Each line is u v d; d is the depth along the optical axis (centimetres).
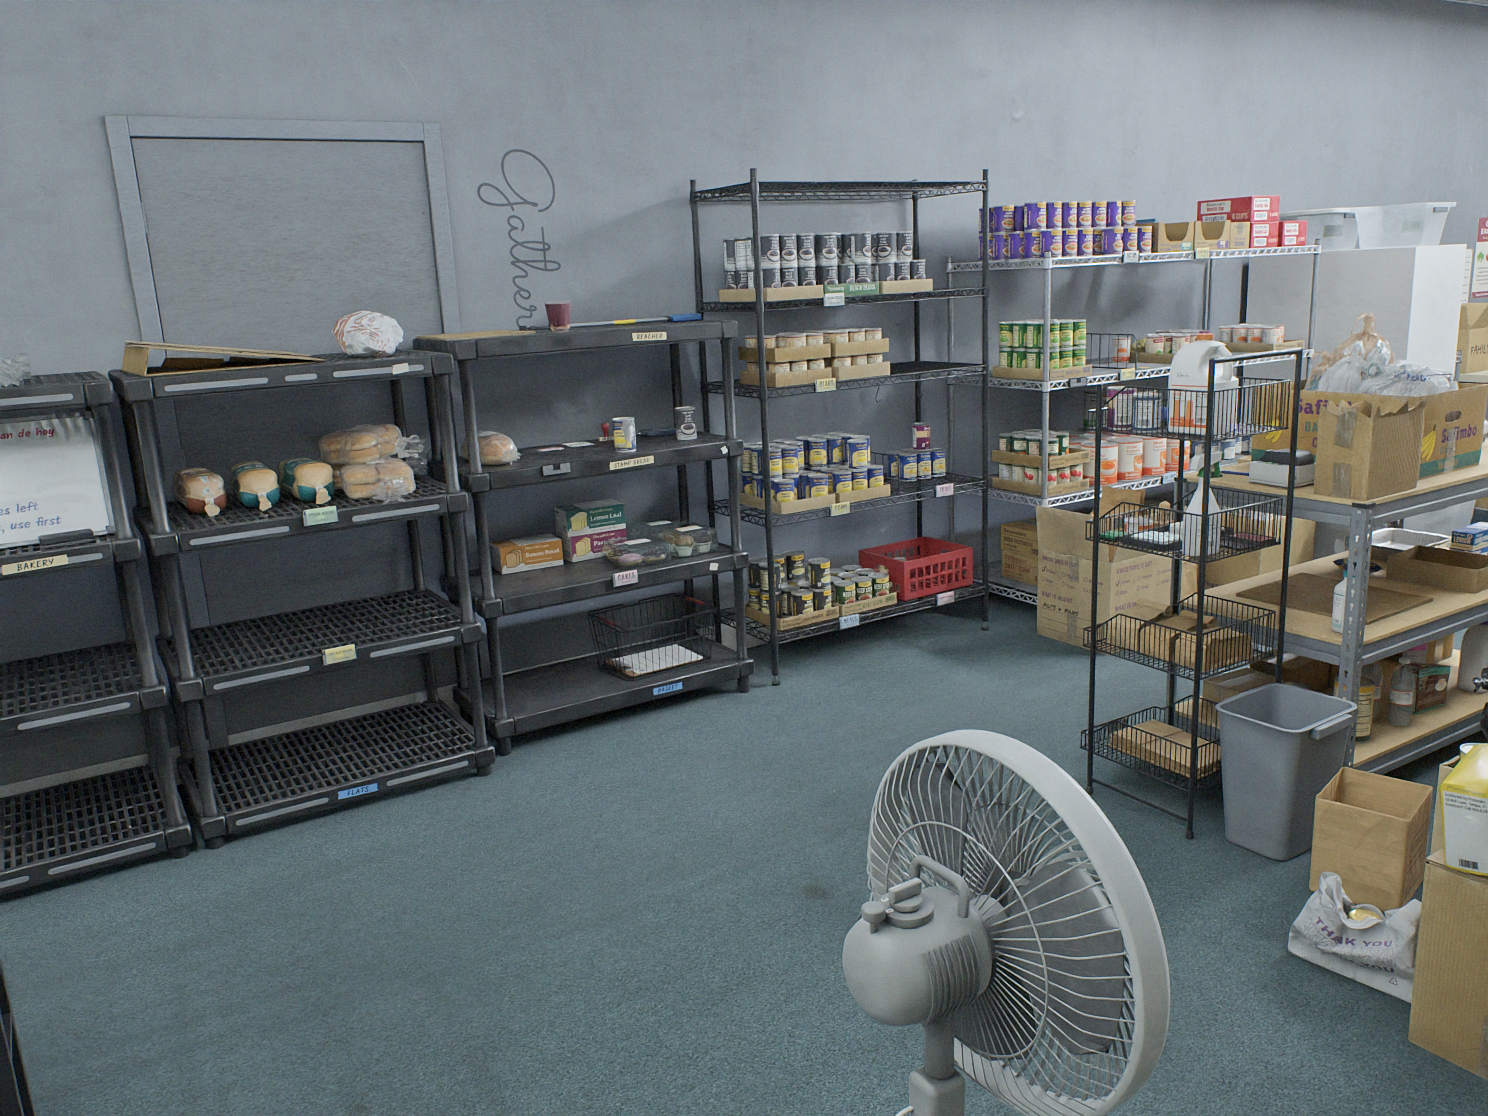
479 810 354.5
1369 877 277.2
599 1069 235.3
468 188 400.5
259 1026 254.7
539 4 402.1
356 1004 260.8
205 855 334.4
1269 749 295.3
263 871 323.4
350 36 372.3
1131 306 584.0
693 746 394.7
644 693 417.8
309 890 311.8
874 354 450.1
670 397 456.1
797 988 258.7
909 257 461.1
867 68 476.9
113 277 349.7
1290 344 559.2
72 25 333.3
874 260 462.9
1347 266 574.2
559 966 271.5
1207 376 300.1
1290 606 348.0
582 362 434.0
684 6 430.2
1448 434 333.1
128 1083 238.2
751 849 322.1
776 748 389.6
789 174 466.5
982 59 507.2
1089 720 339.8
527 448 424.1
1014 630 501.5
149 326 355.1
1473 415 338.9
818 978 261.9
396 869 320.8
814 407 493.1
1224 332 573.8
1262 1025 238.7
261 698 393.8
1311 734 292.1
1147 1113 215.8
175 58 348.1
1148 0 552.9
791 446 452.0
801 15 456.6
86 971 279.0
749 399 475.3
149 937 292.6
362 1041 247.8
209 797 334.8
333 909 301.6
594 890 304.6
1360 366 341.9
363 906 302.3
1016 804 132.1
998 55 511.4
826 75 467.3
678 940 279.7
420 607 389.5
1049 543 479.8
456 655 421.6
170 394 309.6
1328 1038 233.8
